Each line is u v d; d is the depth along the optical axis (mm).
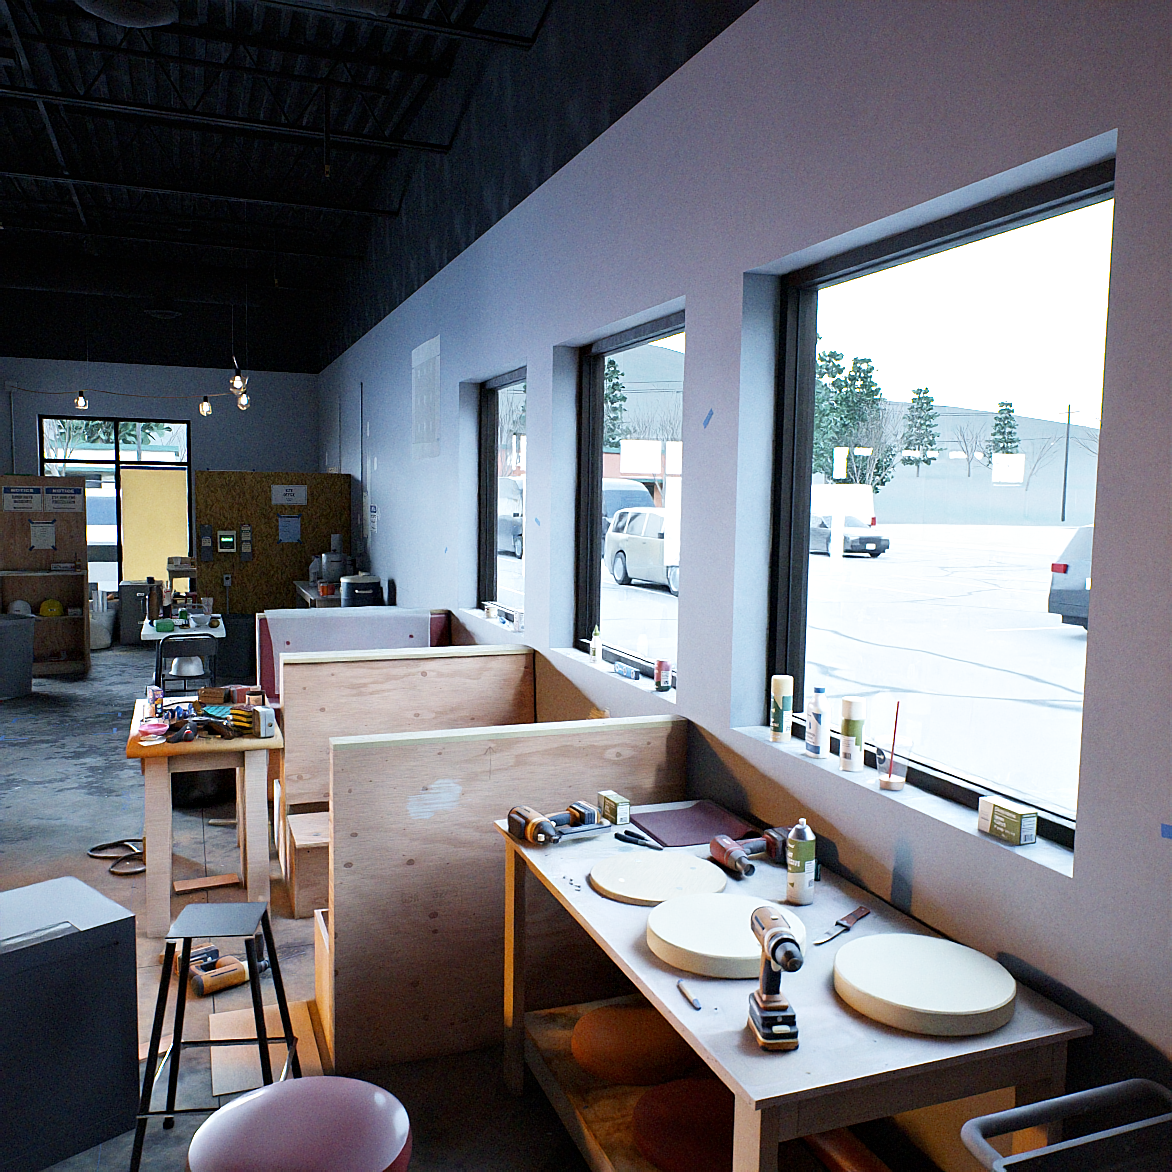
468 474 6668
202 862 5152
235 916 2802
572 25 4597
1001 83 2216
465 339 6423
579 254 4569
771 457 3342
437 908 3369
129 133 8089
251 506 10578
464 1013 3436
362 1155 1694
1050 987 2135
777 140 3046
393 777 3277
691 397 3590
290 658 4817
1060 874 2105
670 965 2239
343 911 3259
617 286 4179
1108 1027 2002
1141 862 1925
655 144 3823
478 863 3405
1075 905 2071
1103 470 1989
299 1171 1649
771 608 3383
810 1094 1782
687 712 3664
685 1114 2620
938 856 2448
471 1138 2984
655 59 3810
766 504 3351
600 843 3015
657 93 3799
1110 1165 1633
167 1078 3263
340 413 11545
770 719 3213
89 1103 2900
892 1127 2628
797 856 2568
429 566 7485
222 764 4525
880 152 2601
